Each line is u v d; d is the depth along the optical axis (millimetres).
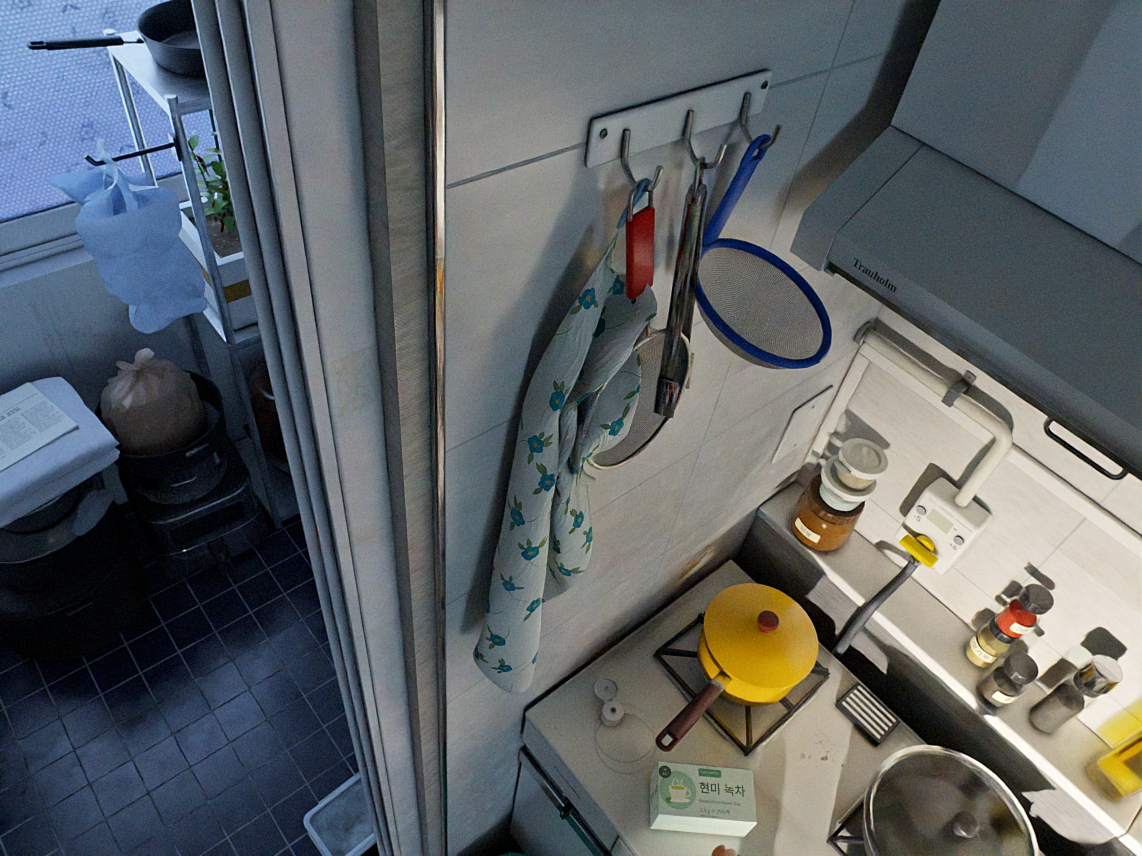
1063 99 636
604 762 1222
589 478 772
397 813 1288
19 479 1679
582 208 596
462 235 532
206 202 1903
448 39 432
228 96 482
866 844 1129
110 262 1481
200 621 2159
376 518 726
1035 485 1121
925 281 693
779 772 1243
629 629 1388
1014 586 1218
